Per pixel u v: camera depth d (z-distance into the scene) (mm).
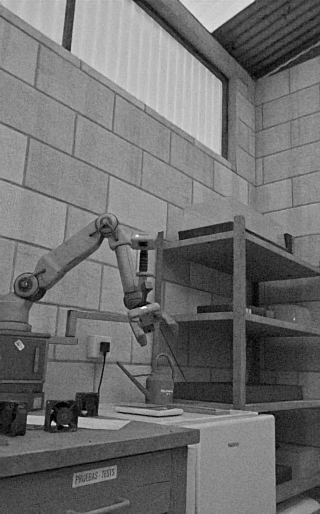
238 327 1752
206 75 2875
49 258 1337
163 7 2429
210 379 2350
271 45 3030
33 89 1677
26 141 1628
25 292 1304
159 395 1686
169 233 2218
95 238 1339
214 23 2806
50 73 1750
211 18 2757
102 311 1824
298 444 2492
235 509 1284
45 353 1306
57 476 717
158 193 2187
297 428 2508
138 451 841
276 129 2987
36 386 1279
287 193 2840
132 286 1294
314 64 2903
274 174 2929
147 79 2387
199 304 2344
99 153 1906
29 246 1586
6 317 1282
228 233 1875
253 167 3004
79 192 1794
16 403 805
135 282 1297
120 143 2015
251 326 2050
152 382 1704
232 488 1285
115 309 1875
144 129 2159
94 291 1796
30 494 677
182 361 2179
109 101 1990
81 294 1743
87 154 1852
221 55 2831
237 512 1290
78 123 1834
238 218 1854
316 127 2804
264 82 3127
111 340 1838
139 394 1925
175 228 2260
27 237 1584
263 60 3153
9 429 812
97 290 1809
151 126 2203
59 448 710
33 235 1604
